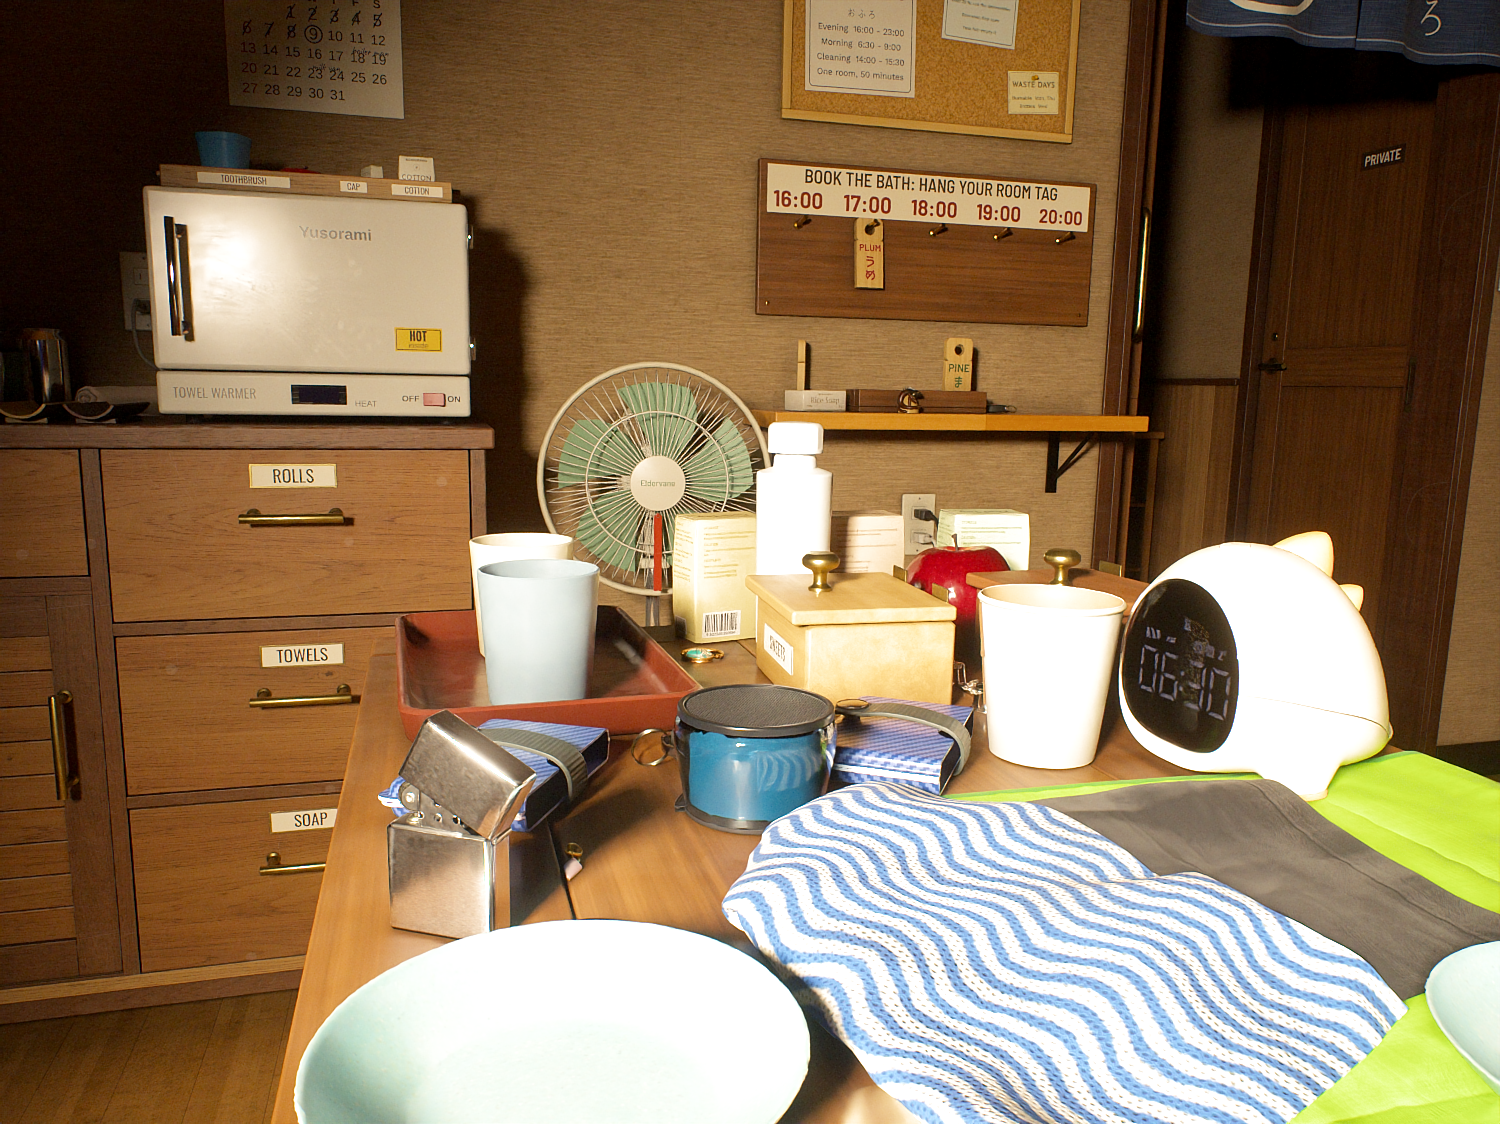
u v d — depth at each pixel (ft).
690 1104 0.881
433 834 1.141
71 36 5.479
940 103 6.719
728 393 5.625
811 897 1.118
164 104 5.635
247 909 5.007
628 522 5.530
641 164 6.328
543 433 6.427
